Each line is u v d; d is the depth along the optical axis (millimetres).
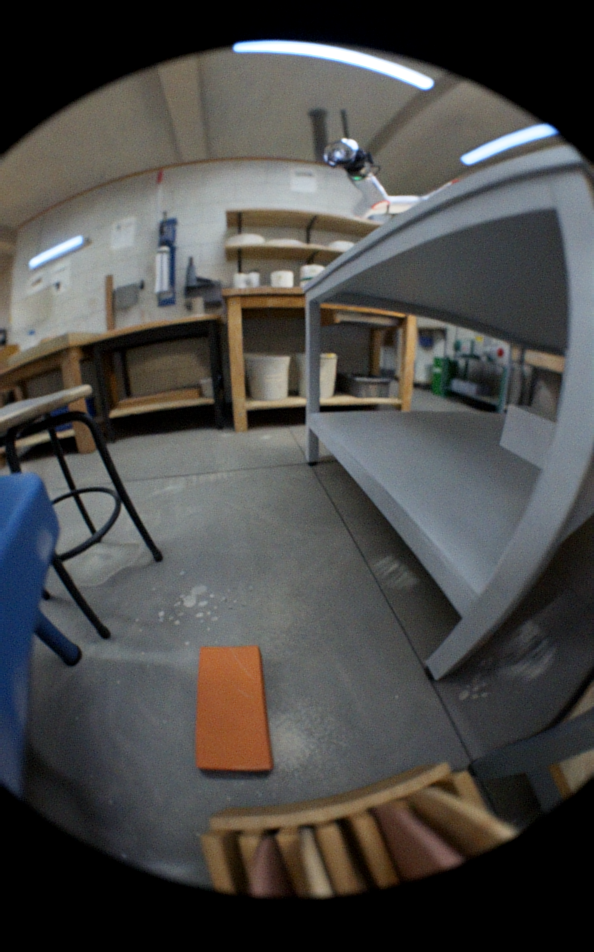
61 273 1137
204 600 516
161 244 1296
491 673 297
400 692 316
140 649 382
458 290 541
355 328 1904
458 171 1278
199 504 865
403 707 289
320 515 807
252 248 1297
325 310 1519
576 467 131
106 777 123
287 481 1006
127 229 1150
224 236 1384
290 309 1705
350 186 1268
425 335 3398
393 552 645
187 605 499
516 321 670
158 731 240
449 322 934
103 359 1518
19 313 1085
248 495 918
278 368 1531
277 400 1620
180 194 1106
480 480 510
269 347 1866
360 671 367
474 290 496
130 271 1343
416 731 242
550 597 400
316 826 76
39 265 992
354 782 179
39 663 267
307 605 512
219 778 184
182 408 1939
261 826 80
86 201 854
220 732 232
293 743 251
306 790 173
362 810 95
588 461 118
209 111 647
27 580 122
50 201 1014
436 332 3136
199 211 1230
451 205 166
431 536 360
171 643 409
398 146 1043
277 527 758
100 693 270
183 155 1171
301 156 1638
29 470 1141
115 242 1177
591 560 442
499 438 791
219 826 74
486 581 265
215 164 1006
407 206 620
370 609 492
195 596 524
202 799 142
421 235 242
